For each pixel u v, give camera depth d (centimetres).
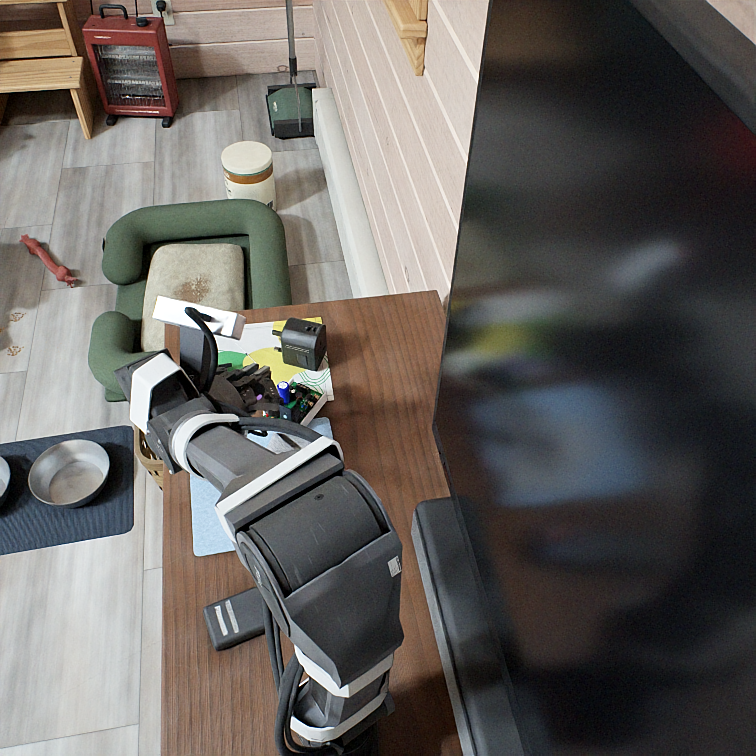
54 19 262.8
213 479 55.2
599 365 38.8
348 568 43.2
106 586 150.1
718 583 30.2
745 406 27.0
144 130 262.4
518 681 61.5
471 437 67.2
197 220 211.4
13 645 141.8
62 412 179.0
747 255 25.9
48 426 176.1
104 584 150.4
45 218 228.2
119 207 232.7
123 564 153.4
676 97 28.9
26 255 216.6
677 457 32.1
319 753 59.4
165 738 75.6
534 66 42.5
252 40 280.8
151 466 147.0
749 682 28.9
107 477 163.5
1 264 213.7
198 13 269.7
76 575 151.5
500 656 66.6
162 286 196.3
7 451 170.6
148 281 202.7
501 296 53.6
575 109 37.9
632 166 32.9
